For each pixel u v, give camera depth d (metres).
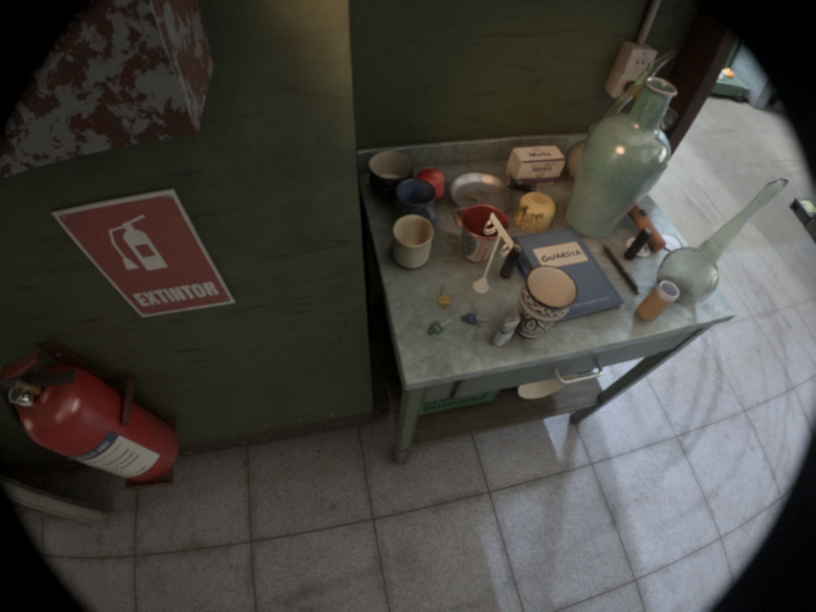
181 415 0.974
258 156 0.420
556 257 0.773
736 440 1.347
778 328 1.650
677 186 2.208
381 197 0.849
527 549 1.153
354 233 0.554
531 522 1.199
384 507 1.216
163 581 1.054
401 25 0.676
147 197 0.423
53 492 1.161
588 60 0.797
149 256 0.498
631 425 1.384
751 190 2.261
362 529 1.177
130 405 0.716
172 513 1.168
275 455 1.293
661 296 0.660
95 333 0.614
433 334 0.683
